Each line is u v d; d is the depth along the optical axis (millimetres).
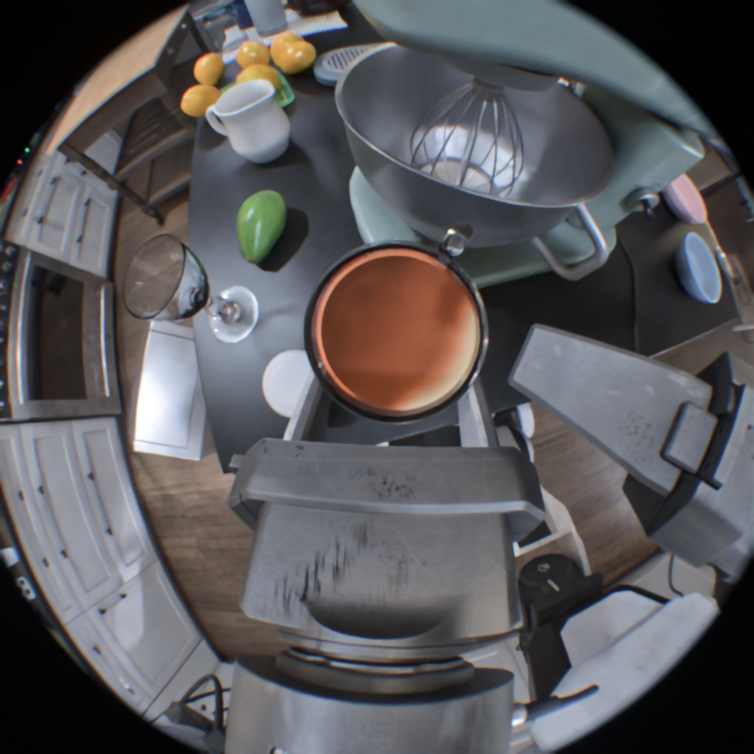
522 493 87
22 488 497
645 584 926
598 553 1169
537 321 324
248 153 307
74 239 928
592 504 1187
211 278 339
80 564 643
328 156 342
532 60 75
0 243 416
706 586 572
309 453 102
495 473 93
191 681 800
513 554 76
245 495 91
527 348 83
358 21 363
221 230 342
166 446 721
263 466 97
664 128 99
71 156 538
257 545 79
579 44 52
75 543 671
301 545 80
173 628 962
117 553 884
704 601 115
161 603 993
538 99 182
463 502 87
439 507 86
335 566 75
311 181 340
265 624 1211
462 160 271
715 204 1212
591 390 69
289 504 89
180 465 1261
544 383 78
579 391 71
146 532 1143
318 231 337
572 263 299
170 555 1244
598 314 321
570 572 388
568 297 324
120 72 414
